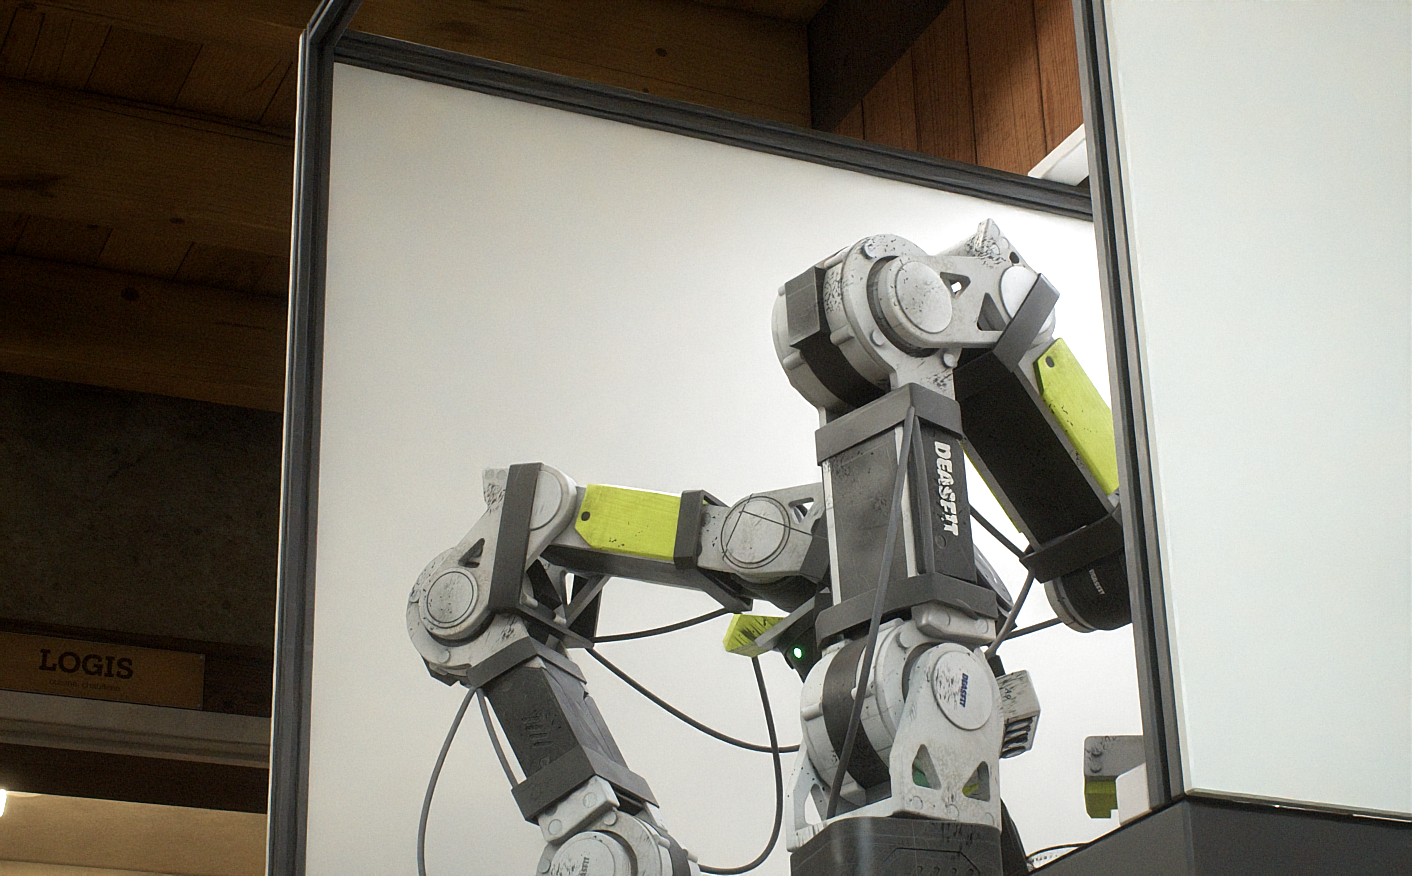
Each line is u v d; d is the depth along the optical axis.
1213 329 0.951
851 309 1.317
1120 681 2.176
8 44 4.381
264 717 5.263
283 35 4.021
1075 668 2.162
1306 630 0.916
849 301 1.318
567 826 1.533
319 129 2.042
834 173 2.255
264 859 7.699
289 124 4.629
